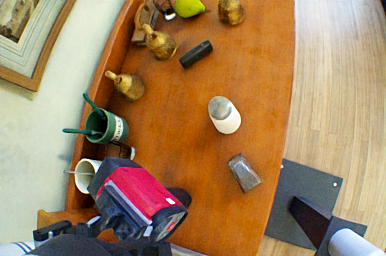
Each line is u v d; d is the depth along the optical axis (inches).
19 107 13.12
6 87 11.54
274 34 17.74
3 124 11.82
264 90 17.21
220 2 17.34
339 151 43.13
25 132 14.07
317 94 47.08
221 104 13.65
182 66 19.96
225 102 13.60
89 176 19.45
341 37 46.69
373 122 40.86
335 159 43.16
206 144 17.94
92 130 19.00
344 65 45.56
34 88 13.59
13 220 12.85
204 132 18.17
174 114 19.31
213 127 18.01
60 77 16.74
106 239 14.67
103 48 21.20
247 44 18.37
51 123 16.75
